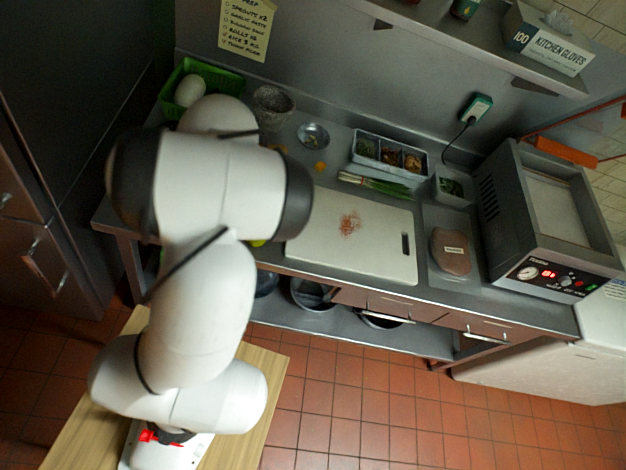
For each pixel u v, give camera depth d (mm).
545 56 968
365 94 1354
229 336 397
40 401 1420
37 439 1361
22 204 814
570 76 1001
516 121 1387
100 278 1355
